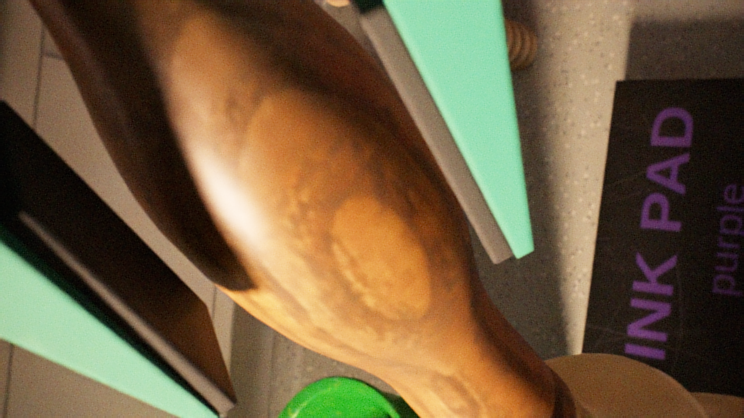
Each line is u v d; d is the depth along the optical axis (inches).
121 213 15.26
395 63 3.05
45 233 3.05
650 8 17.23
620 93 16.68
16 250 2.99
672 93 16.04
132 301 3.42
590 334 16.56
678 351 15.49
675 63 16.80
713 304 15.20
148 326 3.47
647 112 16.30
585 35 18.06
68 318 3.24
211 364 3.86
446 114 3.18
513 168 3.48
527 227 3.74
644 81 16.40
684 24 16.77
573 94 18.09
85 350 3.37
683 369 15.40
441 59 3.01
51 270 3.16
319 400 15.70
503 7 19.37
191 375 3.71
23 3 14.34
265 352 19.13
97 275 3.25
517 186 3.55
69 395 14.67
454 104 3.16
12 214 2.98
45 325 3.22
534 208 18.39
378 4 2.91
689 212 15.62
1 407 14.03
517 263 18.51
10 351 14.10
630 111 16.52
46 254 3.11
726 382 14.93
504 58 3.10
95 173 15.00
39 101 14.46
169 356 3.60
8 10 14.29
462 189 3.52
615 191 16.54
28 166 3.17
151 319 3.50
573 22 18.26
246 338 18.86
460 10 2.90
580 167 17.82
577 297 17.57
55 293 3.14
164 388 3.67
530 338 18.13
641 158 16.29
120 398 15.19
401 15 2.84
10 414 14.11
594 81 17.82
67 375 14.66
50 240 3.08
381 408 16.29
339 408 16.03
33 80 14.41
